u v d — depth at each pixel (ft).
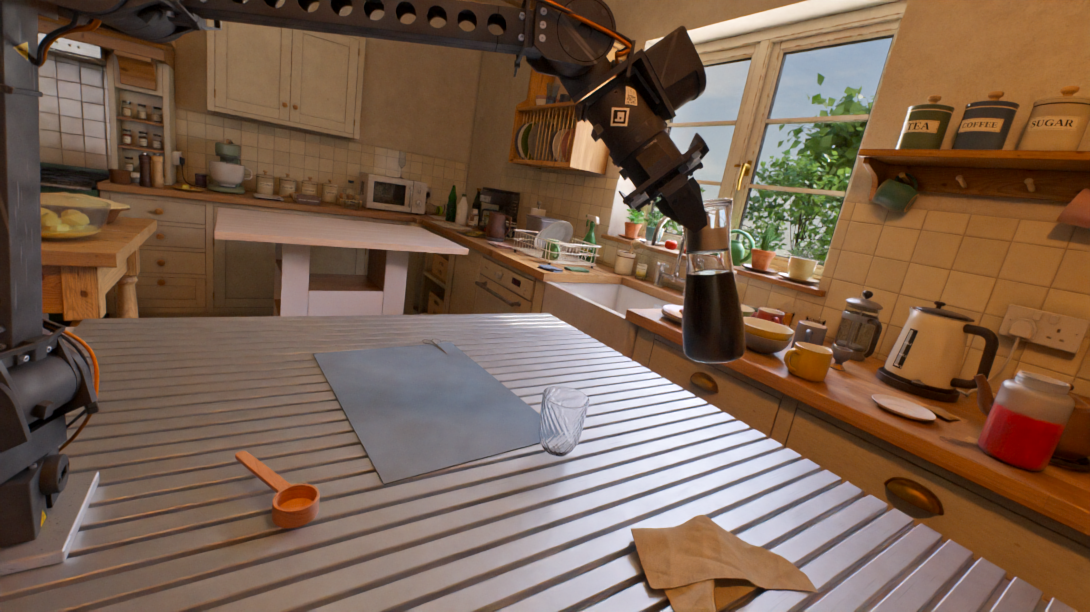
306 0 1.348
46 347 1.445
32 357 1.394
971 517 2.845
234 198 9.382
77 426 2.132
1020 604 2.005
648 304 7.103
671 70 1.444
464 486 2.186
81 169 9.364
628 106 1.457
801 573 1.942
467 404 2.940
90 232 4.315
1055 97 3.541
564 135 8.442
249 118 10.765
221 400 2.542
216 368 2.874
